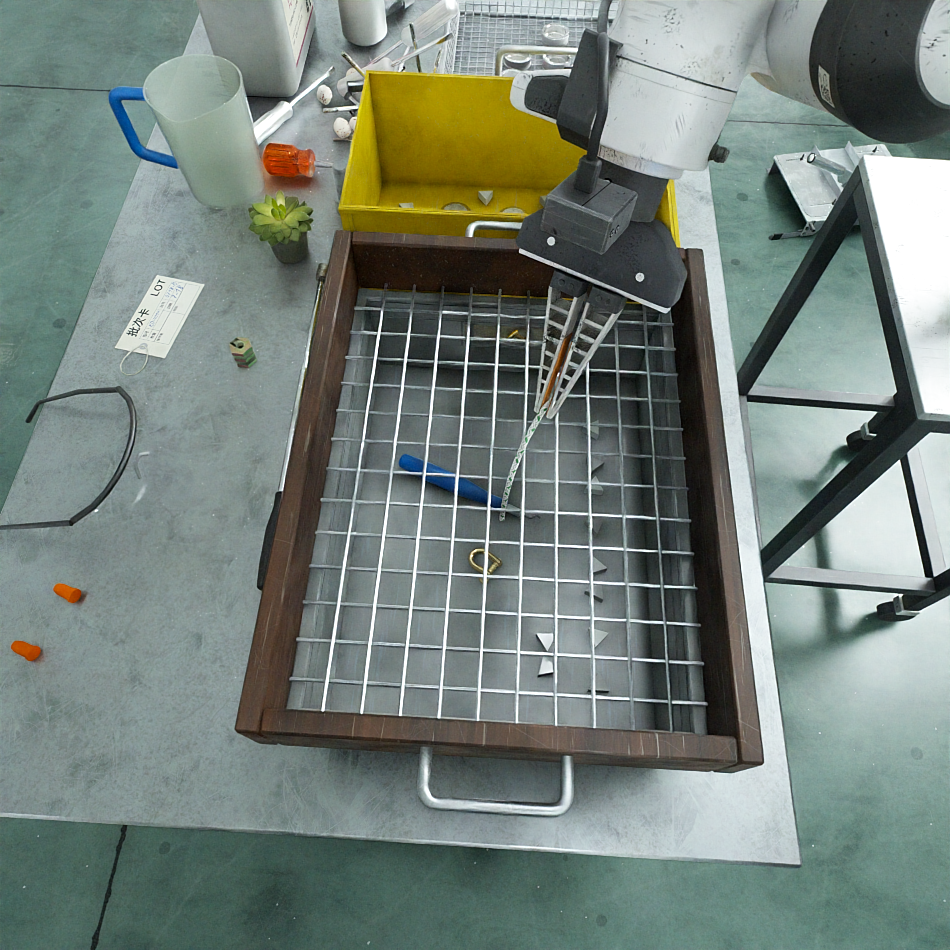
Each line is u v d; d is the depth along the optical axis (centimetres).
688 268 62.7
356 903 128.7
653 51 40.0
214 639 65.2
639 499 70.7
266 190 91.8
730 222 207.9
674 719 55.3
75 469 73.0
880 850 133.6
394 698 61.7
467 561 67.5
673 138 42.0
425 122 84.3
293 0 94.8
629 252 47.9
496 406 75.5
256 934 126.4
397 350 75.5
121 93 81.3
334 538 59.2
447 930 127.0
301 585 53.2
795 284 126.4
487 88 80.0
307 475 53.1
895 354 92.4
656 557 63.9
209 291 84.0
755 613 66.9
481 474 71.8
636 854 57.6
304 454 53.6
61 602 66.6
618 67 41.4
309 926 127.0
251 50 93.6
